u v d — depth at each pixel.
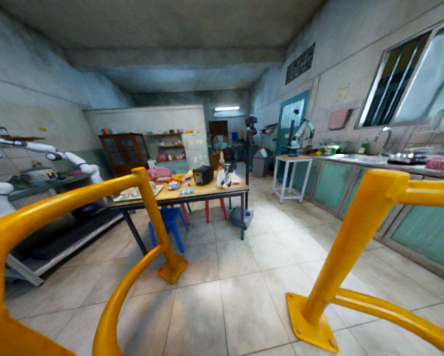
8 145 1.243
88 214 2.029
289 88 2.828
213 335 0.719
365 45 1.495
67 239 1.295
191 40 2.377
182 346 0.689
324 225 1.487
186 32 2.196
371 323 0.714
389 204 0.338
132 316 0.829
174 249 1.328
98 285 1.036
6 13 1.660
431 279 0.891
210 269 1.089
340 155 1.657
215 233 1.506
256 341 0.685
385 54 1.361
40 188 1.418
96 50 2.398
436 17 1.044
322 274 0.559
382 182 0.328
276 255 1.166
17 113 1.651
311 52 2.268
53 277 1.135
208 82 4.139
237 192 1.059
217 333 0.725
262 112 4.210
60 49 2.278
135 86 3.993
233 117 5.304
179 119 2.873
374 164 1.154
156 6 1.745
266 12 1.960
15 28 1.728
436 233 0.883
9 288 1.072
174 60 2.613
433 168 0.889
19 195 1.257
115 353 0.464
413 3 1.143
